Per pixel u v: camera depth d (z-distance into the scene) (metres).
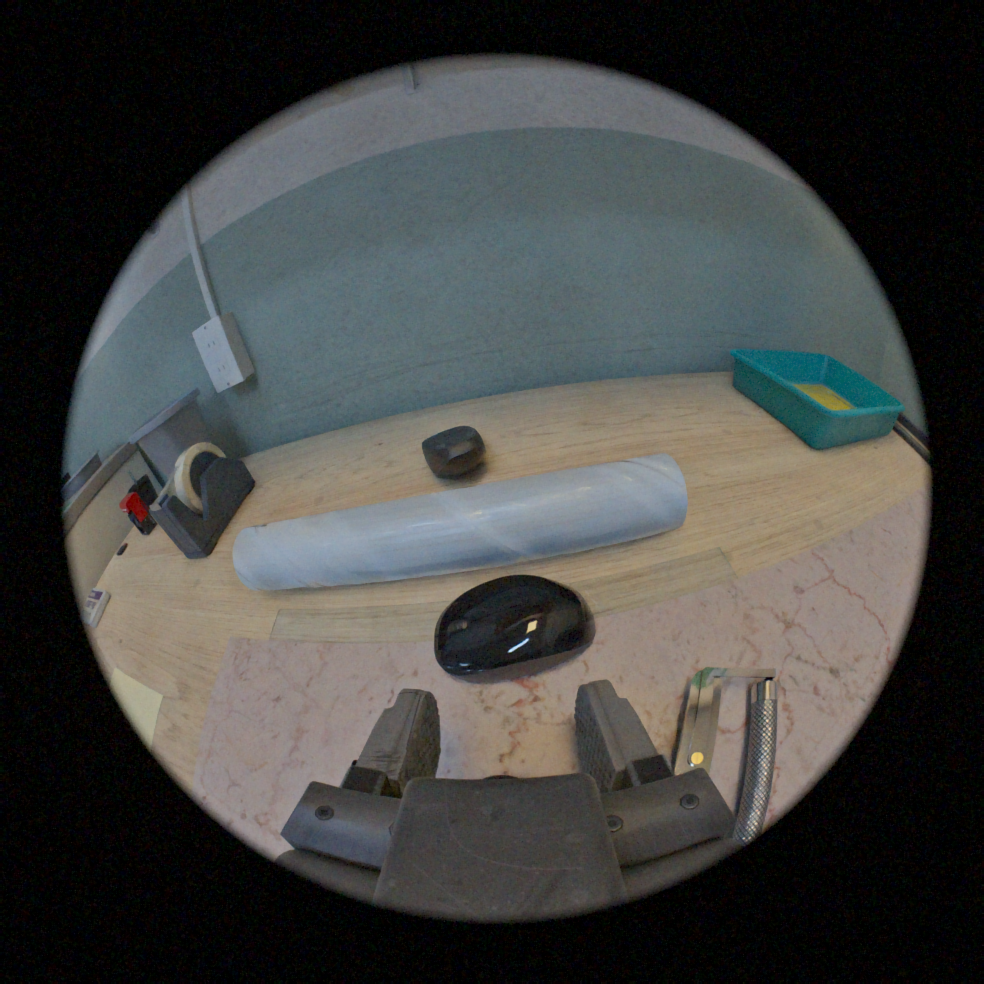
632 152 0.263
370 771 0.059
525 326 0.441
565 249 0.368
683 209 0.314
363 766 0.062
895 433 0.256
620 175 0.290
